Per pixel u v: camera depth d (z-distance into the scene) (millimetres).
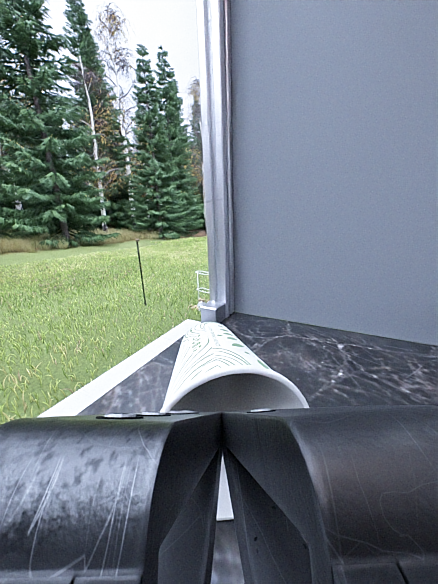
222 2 238
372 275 255
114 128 15091
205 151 281
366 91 217
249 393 165
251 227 308
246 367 95
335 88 228
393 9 196
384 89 211
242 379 180
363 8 204
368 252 251
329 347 248
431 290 233
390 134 217
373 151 226
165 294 3360
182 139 16616
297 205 273
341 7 211
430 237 223
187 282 3971
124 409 172
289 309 313
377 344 250
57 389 1432
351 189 243
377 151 225
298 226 279
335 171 246
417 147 211
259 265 317
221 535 100
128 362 238
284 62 243
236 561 93
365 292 262
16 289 3924
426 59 194
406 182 221
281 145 265
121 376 215
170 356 241
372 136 224
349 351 239
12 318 2642
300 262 289
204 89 262
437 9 184
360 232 249
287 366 217
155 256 7420
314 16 221
